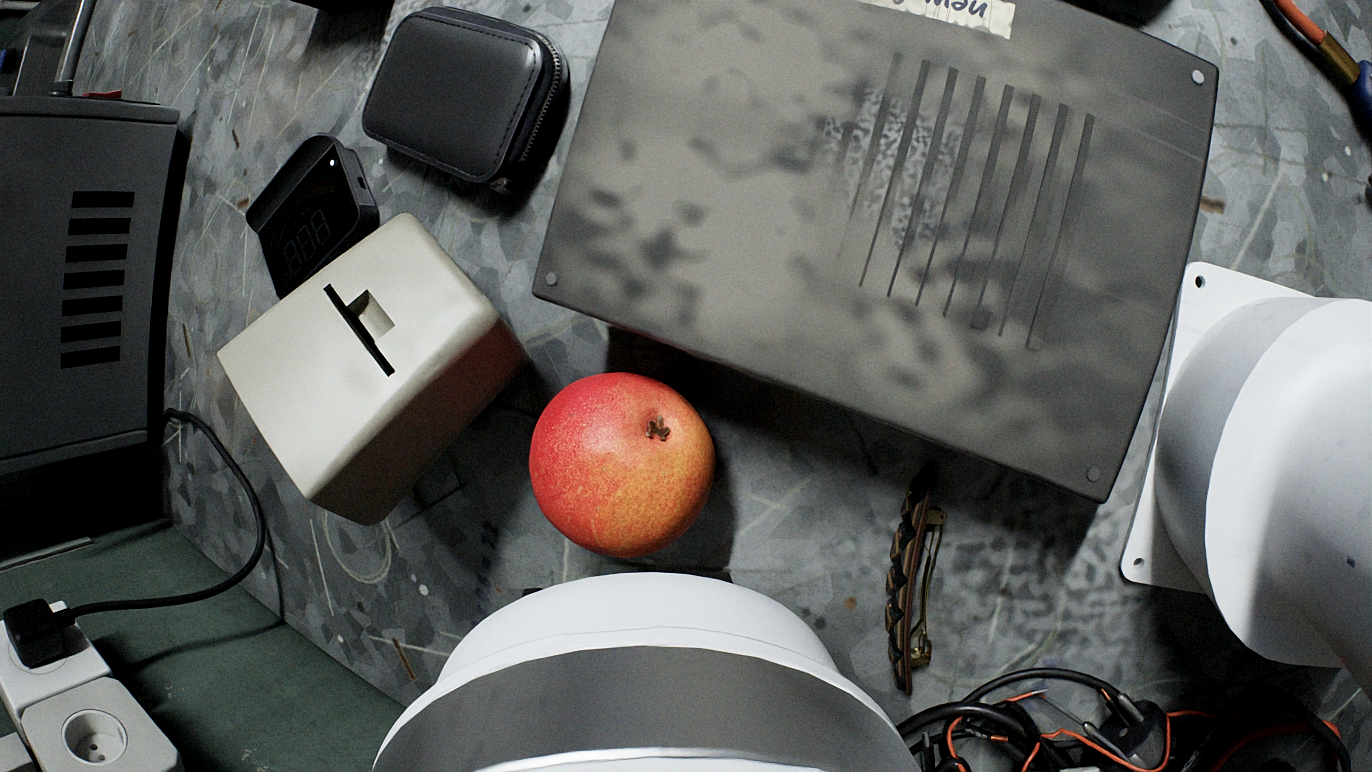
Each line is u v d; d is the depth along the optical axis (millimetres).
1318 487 127
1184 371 222
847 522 293
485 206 339
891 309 213
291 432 251
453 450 364
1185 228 174
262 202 371
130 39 491
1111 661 255
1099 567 255
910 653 282
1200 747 191
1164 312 181
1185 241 175
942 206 203
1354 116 179
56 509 441
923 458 278
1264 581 163
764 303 225
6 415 329
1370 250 186
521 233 333
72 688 249
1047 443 200
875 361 215
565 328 330
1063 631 263
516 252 335
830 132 212
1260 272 214
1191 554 194
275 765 320
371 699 410
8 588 322
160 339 479
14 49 738
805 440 296
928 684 287
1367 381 128
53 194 329
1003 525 269
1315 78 185
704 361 307
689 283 233
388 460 272
